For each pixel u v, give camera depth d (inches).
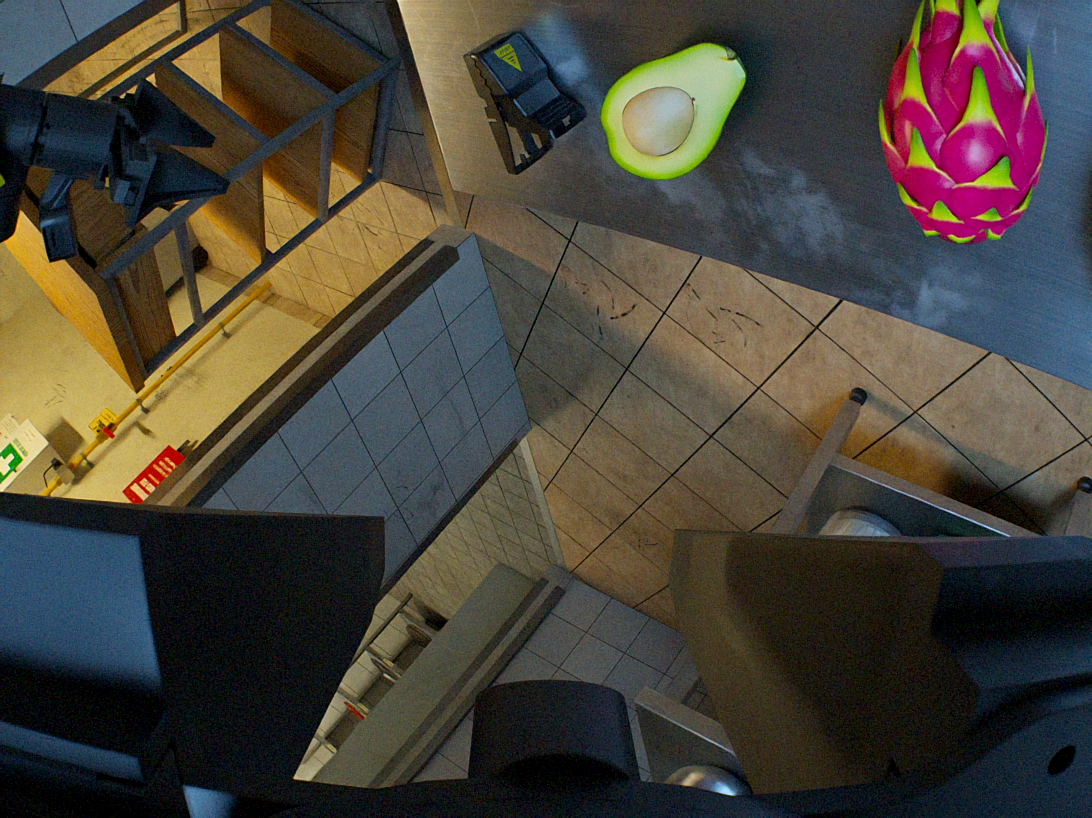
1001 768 2.03
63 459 122.22
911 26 14.58
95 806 2.28
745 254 22.42
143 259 65.57
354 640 4.74
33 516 2.43
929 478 72.25
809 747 3.32
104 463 119.30
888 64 15.61
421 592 221.35
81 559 2.41
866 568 3.01
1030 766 2.04
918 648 2.56
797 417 79.10
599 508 119.30
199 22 95.55
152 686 2.52
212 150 75.28
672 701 53.50
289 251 88.03
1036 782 2.06
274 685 3.58
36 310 160.18
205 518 2.92
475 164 27.00
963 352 60.24
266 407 78.21
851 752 2.96
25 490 115.44
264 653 3.47
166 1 52.36
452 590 199.71
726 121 19.64
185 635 2.76
